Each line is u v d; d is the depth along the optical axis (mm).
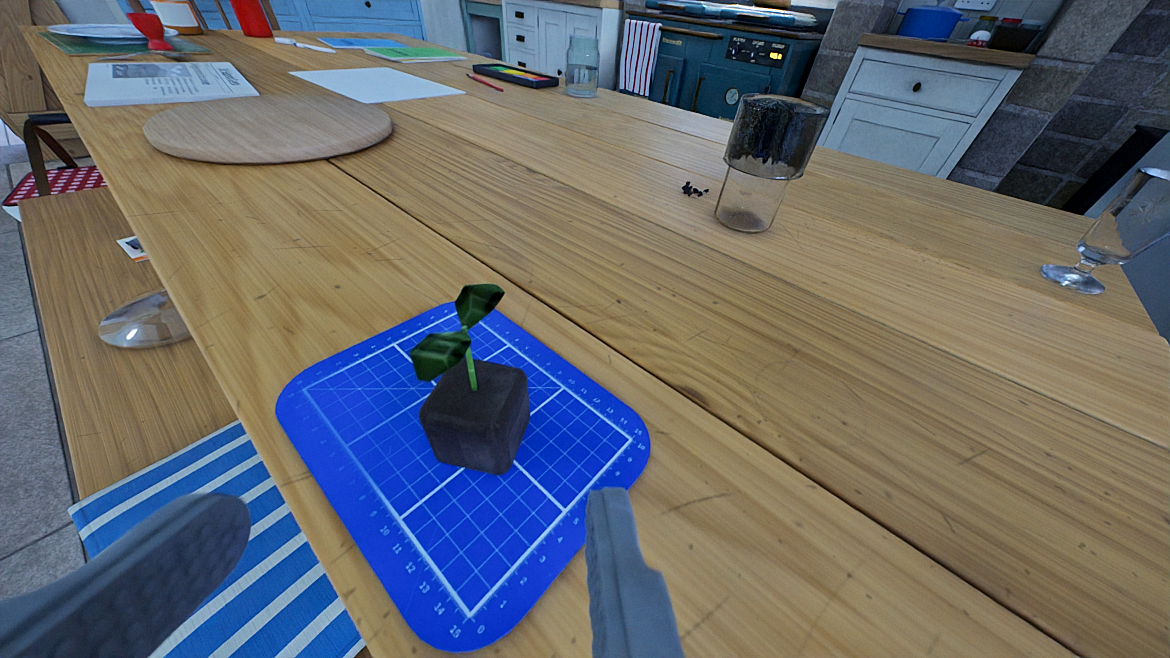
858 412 226
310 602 339
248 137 416
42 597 63
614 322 268
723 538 165
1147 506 197
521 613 137
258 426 184
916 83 1581
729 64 1928
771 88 1860
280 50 923
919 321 304
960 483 197
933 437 217
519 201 404
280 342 225
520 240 342
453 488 168
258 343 223
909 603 153
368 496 162
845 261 369
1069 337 306
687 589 149
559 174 473
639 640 63
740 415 216
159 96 538
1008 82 1423
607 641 64
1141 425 240
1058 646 146
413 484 168
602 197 432
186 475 409
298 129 450
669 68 2083
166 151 400
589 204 415
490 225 358
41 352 1082
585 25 2411
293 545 369
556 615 139
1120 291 377
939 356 273
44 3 1739
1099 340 307
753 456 197
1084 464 213
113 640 68
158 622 76
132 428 482
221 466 417
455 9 3102
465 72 934
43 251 728
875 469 198
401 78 804
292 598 339
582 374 225
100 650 66
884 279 350
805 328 283
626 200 431
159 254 277
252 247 295
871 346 275
